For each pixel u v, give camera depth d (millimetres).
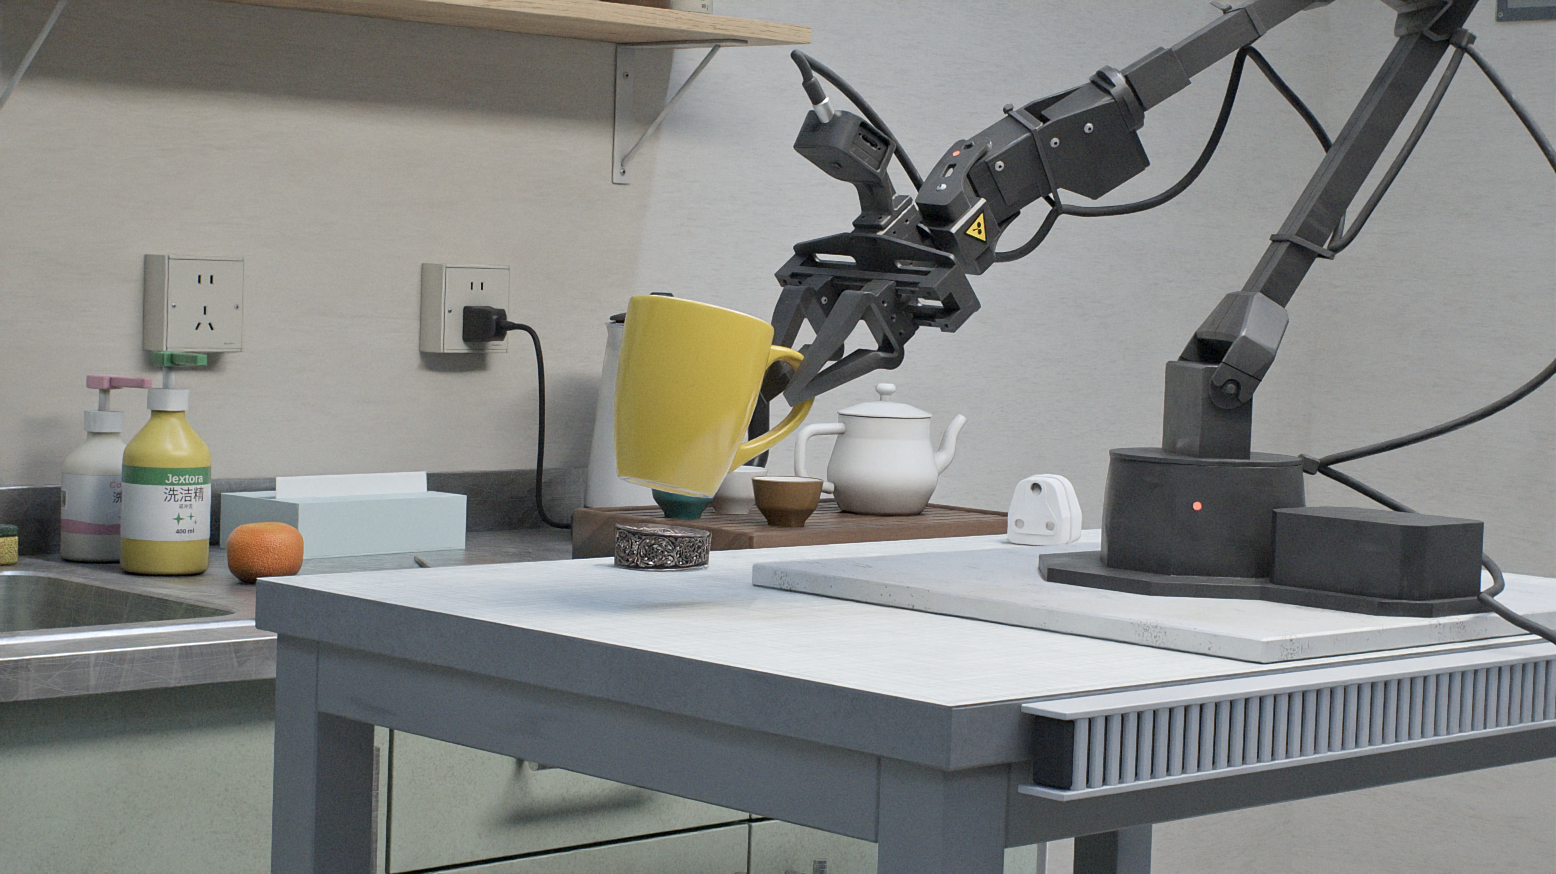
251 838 2111
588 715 1631
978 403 3421
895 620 1749
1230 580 1819
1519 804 3683
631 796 2370
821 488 2550
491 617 1695
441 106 2837
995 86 3404
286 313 2726
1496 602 1735
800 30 2892
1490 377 3701
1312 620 1700
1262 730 1544
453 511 2705
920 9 3305
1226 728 1521
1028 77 3444
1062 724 1439
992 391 3437
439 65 2832
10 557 2432
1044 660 1595
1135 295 3614
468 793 2250
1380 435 3818
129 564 2416
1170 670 1573
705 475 1716
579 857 2335
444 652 1710
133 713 2034
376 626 1758
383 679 1771
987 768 1455
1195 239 3691
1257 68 3757
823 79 3204
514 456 2931
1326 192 1872
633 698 1588
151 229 2618
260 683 2107
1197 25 3663
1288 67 3804
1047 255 3490
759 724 1516
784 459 3201
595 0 2966
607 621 1696
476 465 2898
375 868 2137
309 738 1828
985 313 3419
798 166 3186
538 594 1817
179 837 2068
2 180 2511
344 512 2609
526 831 2294
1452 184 3735
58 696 1952
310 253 2740
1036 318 3484
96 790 2018
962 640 1667
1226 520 1832
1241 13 1857
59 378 2563
